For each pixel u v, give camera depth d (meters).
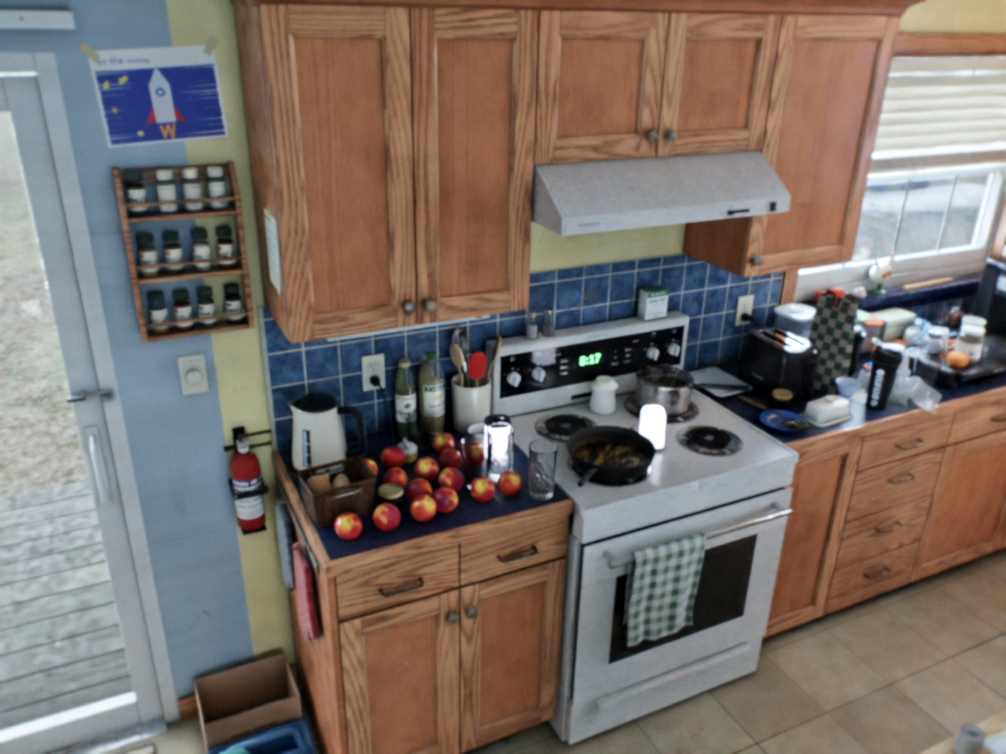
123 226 2.012
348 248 2.031
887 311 3.395
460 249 2.168
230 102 2.076
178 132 2.049
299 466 2.321
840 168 2.658
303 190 1.924
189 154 2.079
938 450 3.003
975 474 3.197
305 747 2.481
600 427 2.547
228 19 2.004
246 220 2.202
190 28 1.976
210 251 2.151
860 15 2.454
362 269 2.068
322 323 2.066
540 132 2.132
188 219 2.136
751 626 2.770
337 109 1.895
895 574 3.197
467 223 2.148
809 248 2.730
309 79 1.844
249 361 2.353
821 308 2.923
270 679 2.743
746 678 2.932
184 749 2.603
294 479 2.336
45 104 1.905
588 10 2.069
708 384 2.709
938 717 2.790
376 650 2.192
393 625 2.174
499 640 2.384
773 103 2.428
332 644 2.108
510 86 2.058
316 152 1.910
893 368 2.754
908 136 3.119
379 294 2.114
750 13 2.282
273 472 2.519
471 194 2.122
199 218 2.147
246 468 2.375
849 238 2.784
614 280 2.806
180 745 2.617
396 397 2.531
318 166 1.924
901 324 3.340
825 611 3.077
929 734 2.724
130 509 2.363
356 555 2.030
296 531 2.330
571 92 2.138
